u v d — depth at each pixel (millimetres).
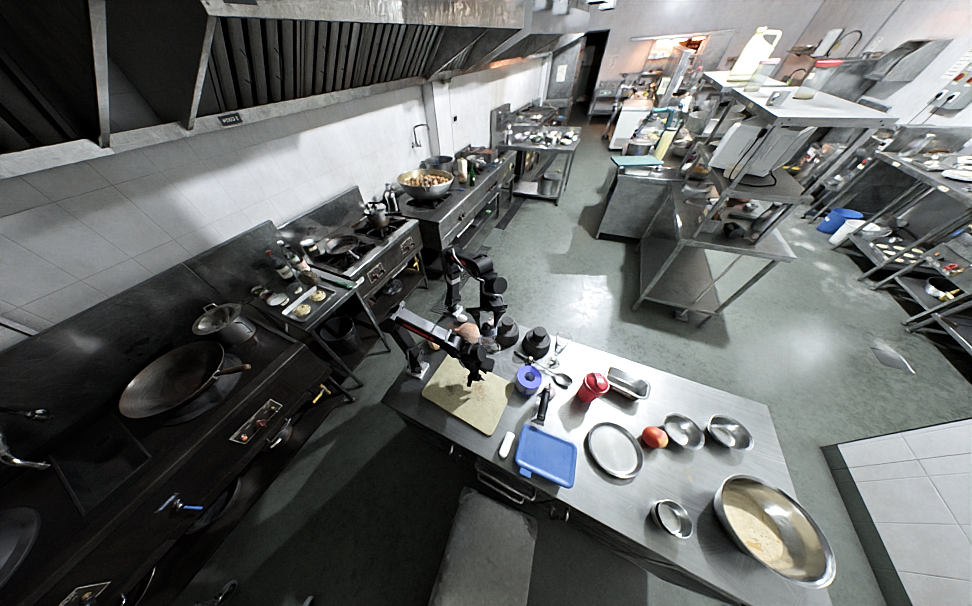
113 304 1135
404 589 1273
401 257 2195
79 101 826
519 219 3898
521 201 4359
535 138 3850
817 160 3488
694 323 2313
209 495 1148
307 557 1378
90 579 871
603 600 1209
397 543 1395
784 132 1338
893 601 1134
